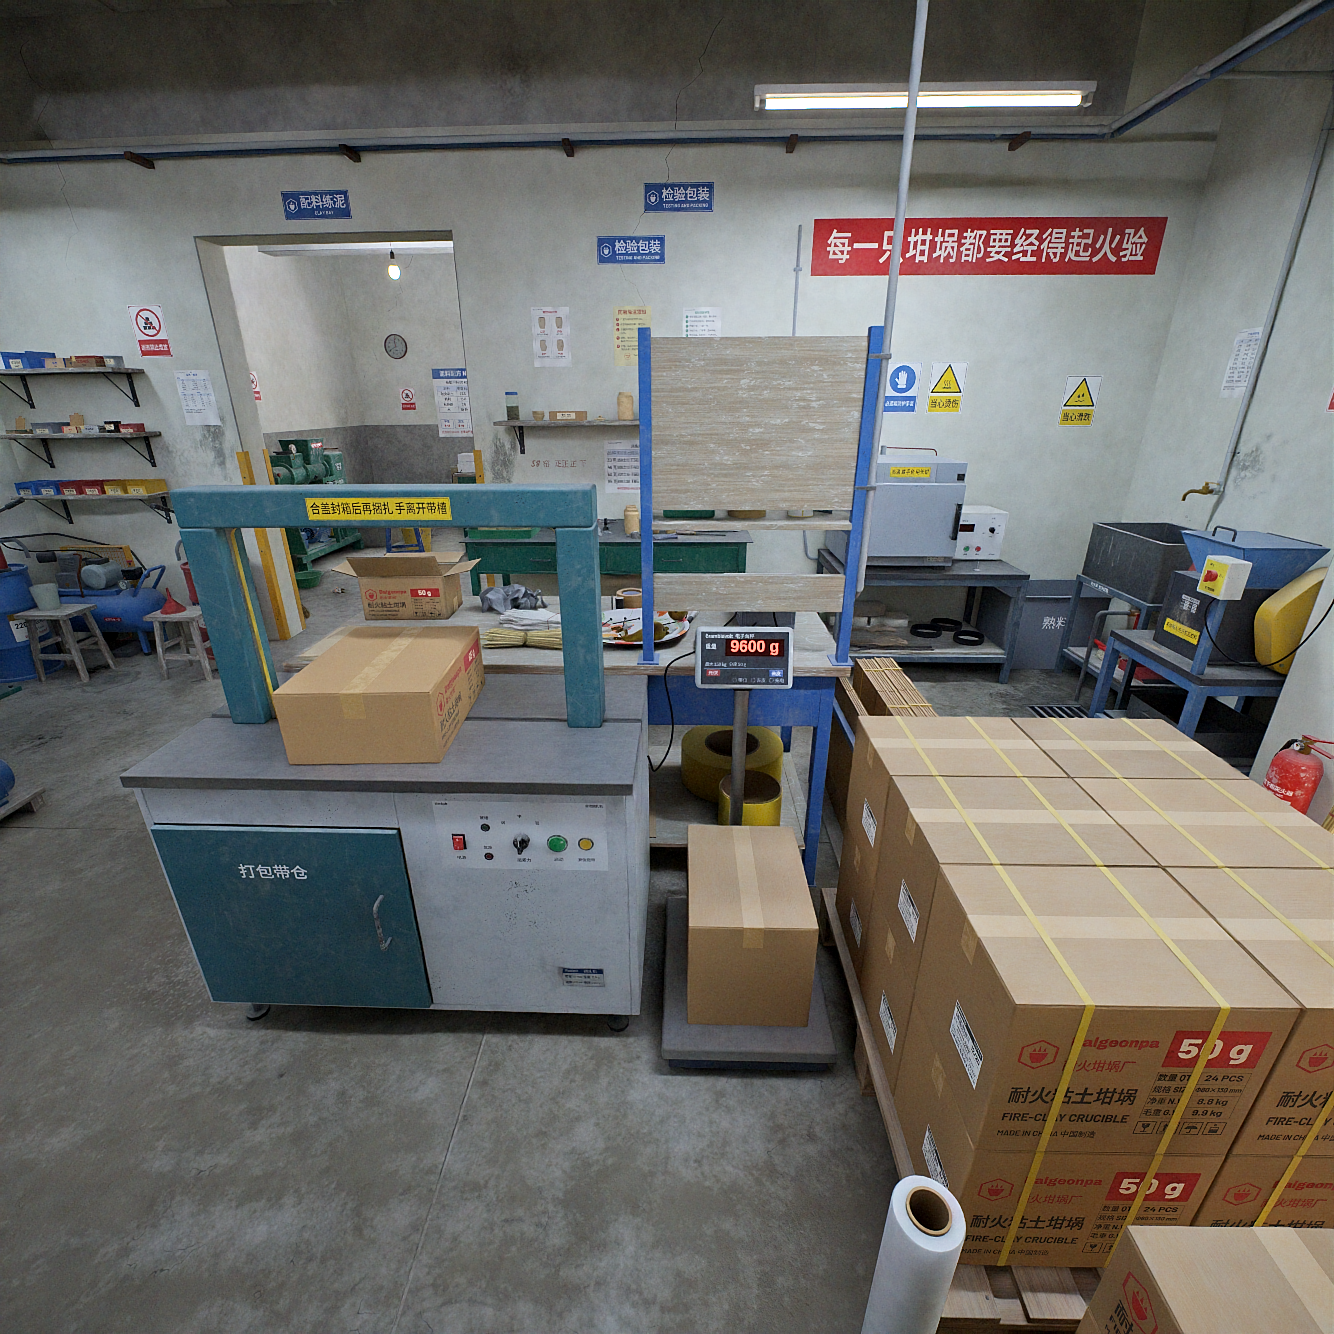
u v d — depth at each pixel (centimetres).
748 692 176.1
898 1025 132.1
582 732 151.0
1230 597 225.6
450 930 149.6
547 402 376.7
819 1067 152.0
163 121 331.1
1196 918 99.7
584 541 136.1
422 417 838.5
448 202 340.9
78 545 412.1
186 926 149.9
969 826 121.7
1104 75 311.6
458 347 806.0
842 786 230.9
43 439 392.8
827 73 315.3
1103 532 337.7
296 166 336.9
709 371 157.0
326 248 623.4
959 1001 103.2
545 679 179.8
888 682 224.9
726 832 174.4
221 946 151.9
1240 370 306.1
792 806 228.3
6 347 374.5
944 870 110.6
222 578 141.8
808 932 142.8
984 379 364.3
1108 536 333.7
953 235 338.8
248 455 397.0
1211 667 248.5
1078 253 339.8
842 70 314.6
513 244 347.2
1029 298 348.5
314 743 136.0
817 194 334.2
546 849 139.9
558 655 191.1
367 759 137.6
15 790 255.9
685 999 161.4
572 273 351.5
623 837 138.1
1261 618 235.6
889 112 320.2
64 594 400.6
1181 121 317.2
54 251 355.0
